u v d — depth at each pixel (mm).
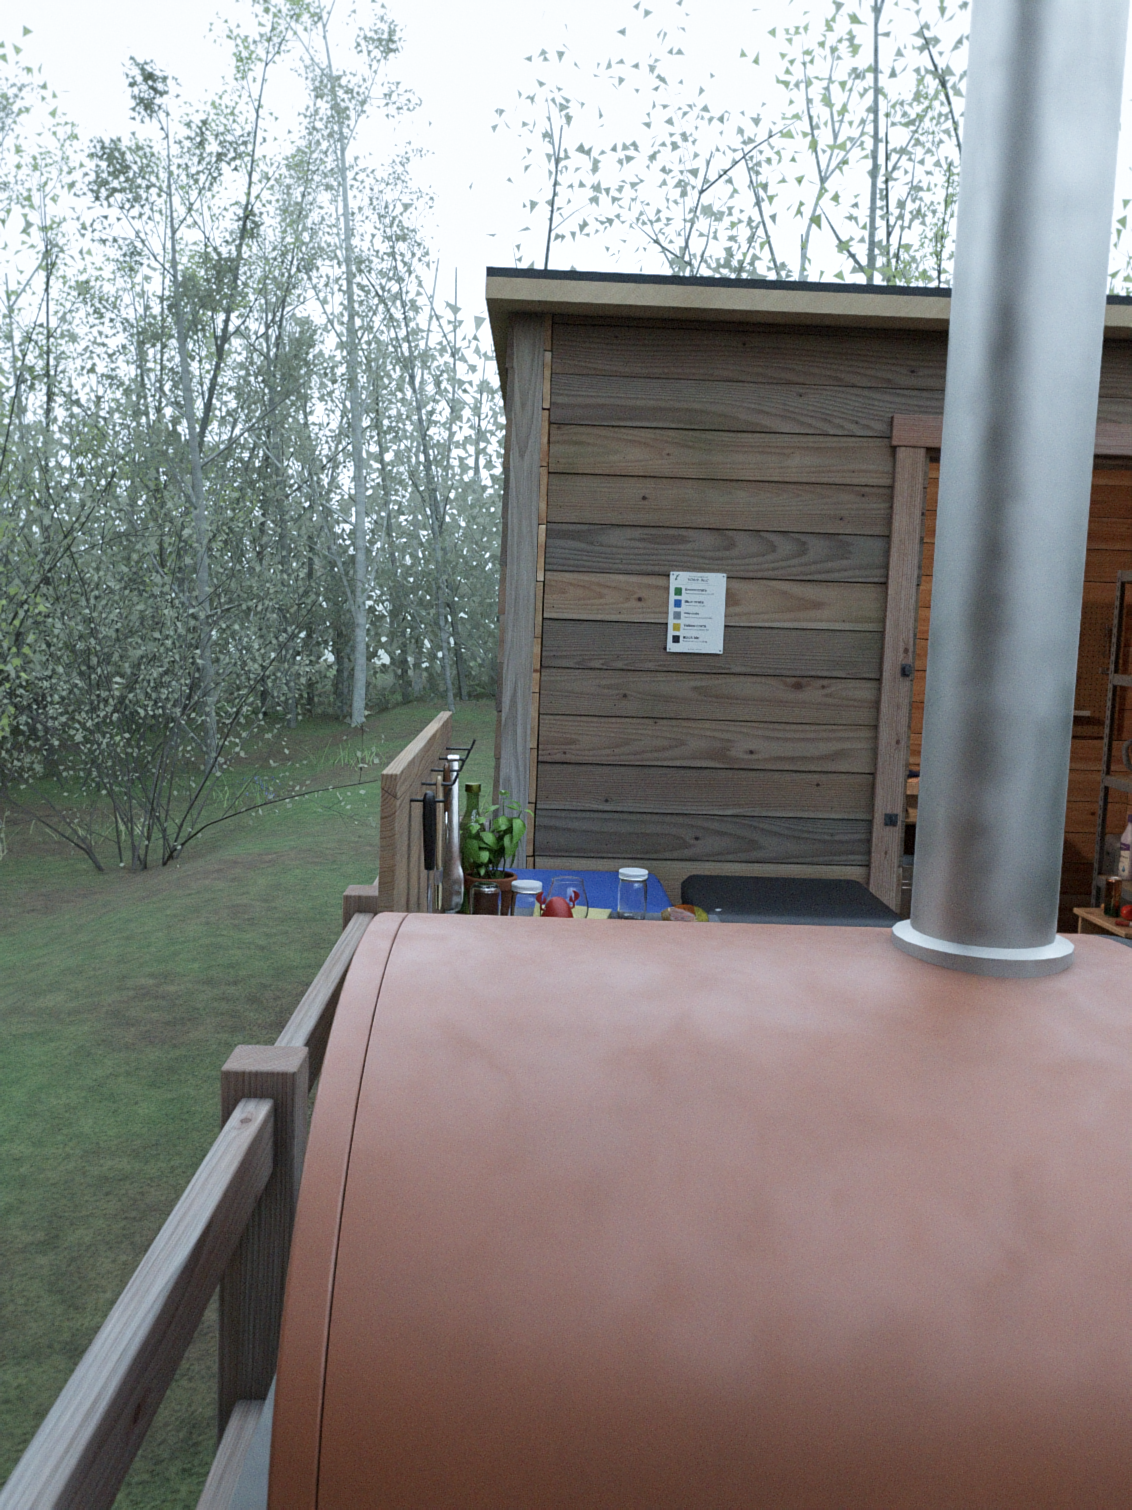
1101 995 1034
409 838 1888
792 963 1069
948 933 1088
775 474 3441
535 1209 830
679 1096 899
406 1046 929
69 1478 887
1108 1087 926
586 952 1075
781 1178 853
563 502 3436
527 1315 794
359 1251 809
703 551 3458
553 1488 766
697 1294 804
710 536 3456
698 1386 782
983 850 1068
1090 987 1047
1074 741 6178
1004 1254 826
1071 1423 785
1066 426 1032
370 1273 802
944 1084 920
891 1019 984
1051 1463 779
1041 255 1017
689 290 3248
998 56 1024
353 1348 782
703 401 3418
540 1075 910
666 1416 777
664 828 3533
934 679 1097
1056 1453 780
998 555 1045
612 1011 977
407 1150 854
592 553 3451
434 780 2328
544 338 3387
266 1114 1523
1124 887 5295
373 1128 866
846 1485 772
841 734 3520
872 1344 795
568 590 3459
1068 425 1033
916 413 3436
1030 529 1037
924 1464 776
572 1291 802
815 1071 925
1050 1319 806
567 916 2467
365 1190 833
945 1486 774
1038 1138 885
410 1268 805
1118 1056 955
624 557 3454
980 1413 784
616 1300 800
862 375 3423
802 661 3496
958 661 1070
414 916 1189
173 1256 1183
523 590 3452
